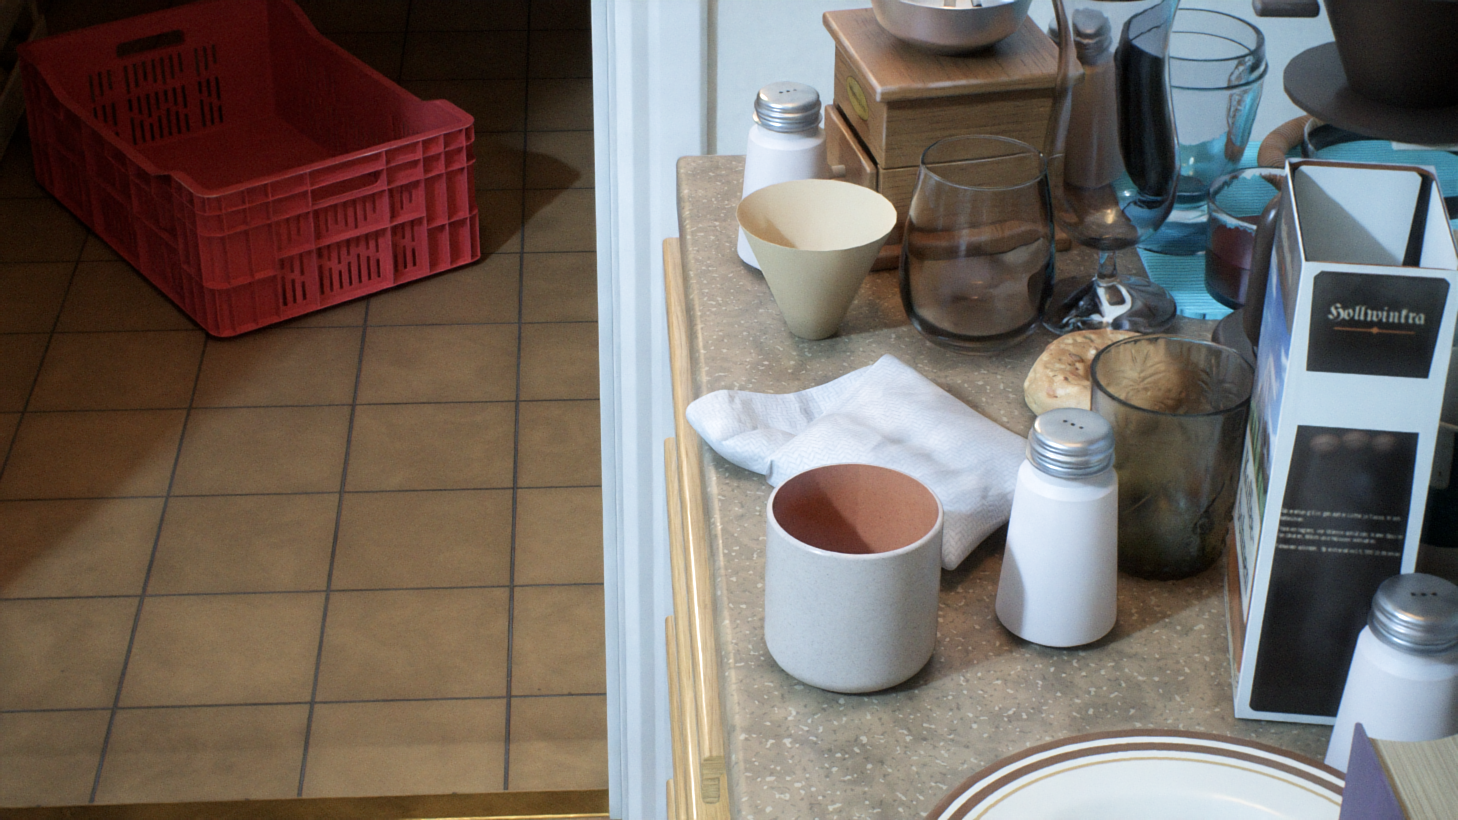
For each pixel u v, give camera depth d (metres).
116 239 3.428
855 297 1.471
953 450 1.261
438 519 2.863
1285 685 1.114
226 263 3.157
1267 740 1.116
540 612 2.708
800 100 1.446
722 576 1.224
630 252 2.053
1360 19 1.201
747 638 1.179
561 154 3.707
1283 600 1.091
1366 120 1.216
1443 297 1.009
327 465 2.960
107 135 3.308
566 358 3.184
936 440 1.267
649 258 2.060
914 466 1.238
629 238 2.047
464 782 2.460
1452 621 1.011
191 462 2.964
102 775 2.465
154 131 3.677
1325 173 1.096
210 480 2.930
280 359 3.176
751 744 1.111
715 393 1.337
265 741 2.513
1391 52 1.204
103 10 4.178
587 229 3.497
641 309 2.082
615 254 2.069
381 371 3.152
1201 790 1.037
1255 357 1.330
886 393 1.307
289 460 2.969
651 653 2.267
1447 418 1.235
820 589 1.108
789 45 1.983
